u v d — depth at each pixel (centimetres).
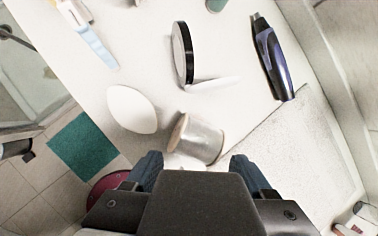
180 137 14.8
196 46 20.3
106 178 93.8
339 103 24.0
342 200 27.7
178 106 20.2
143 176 8.7
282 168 23.8
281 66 20.0
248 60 22.0
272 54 19.9
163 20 19.2
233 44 21.3
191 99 20.5
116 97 15.9
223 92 21.4
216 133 16.6
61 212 93.0
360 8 15.4
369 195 29.4
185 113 16.9
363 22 15.9
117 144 18.9
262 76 22.6
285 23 23.0
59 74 17.0
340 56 20.5
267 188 7.7
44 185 90.1
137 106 16.4
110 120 18.5
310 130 24.6
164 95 19.8
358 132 24.0
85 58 17.5
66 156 91.6
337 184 27.0
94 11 17.4
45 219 90.9
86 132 93.5
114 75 18.3
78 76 17.5
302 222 5.1
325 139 25.5
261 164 22.9
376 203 28.8
